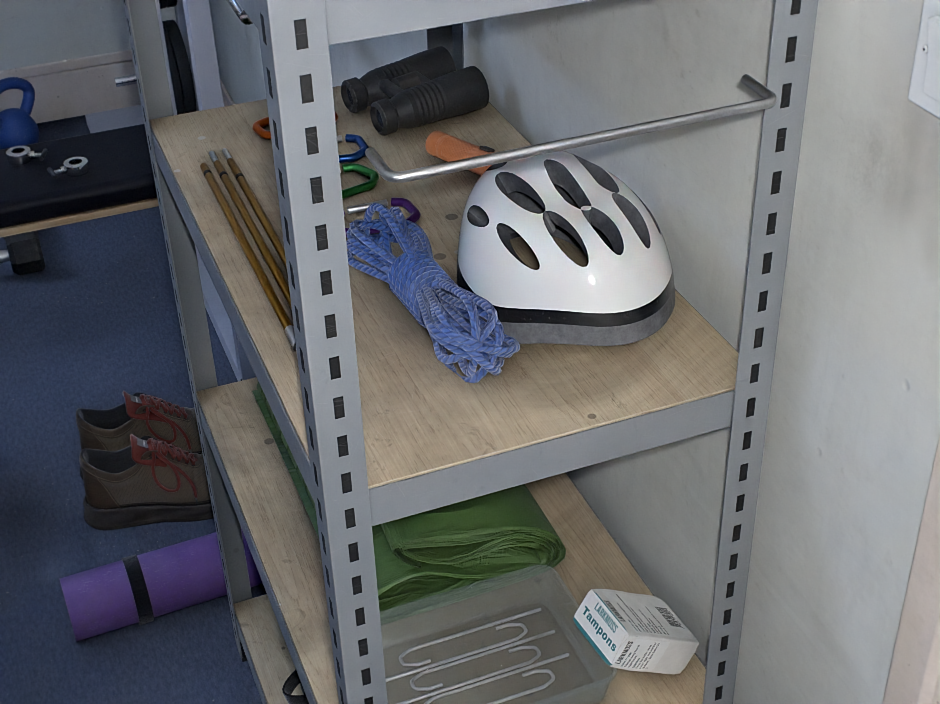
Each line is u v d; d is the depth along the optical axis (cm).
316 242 97.8
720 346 127.9
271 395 126.3
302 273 98.7
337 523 112.7
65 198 266.5
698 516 149.7
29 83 375.8
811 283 117.1
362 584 117.4
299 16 88.4
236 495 177.3
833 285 113.9
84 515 251.8
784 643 137.4
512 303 125.1
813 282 116.7
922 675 111.8
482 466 115.7
